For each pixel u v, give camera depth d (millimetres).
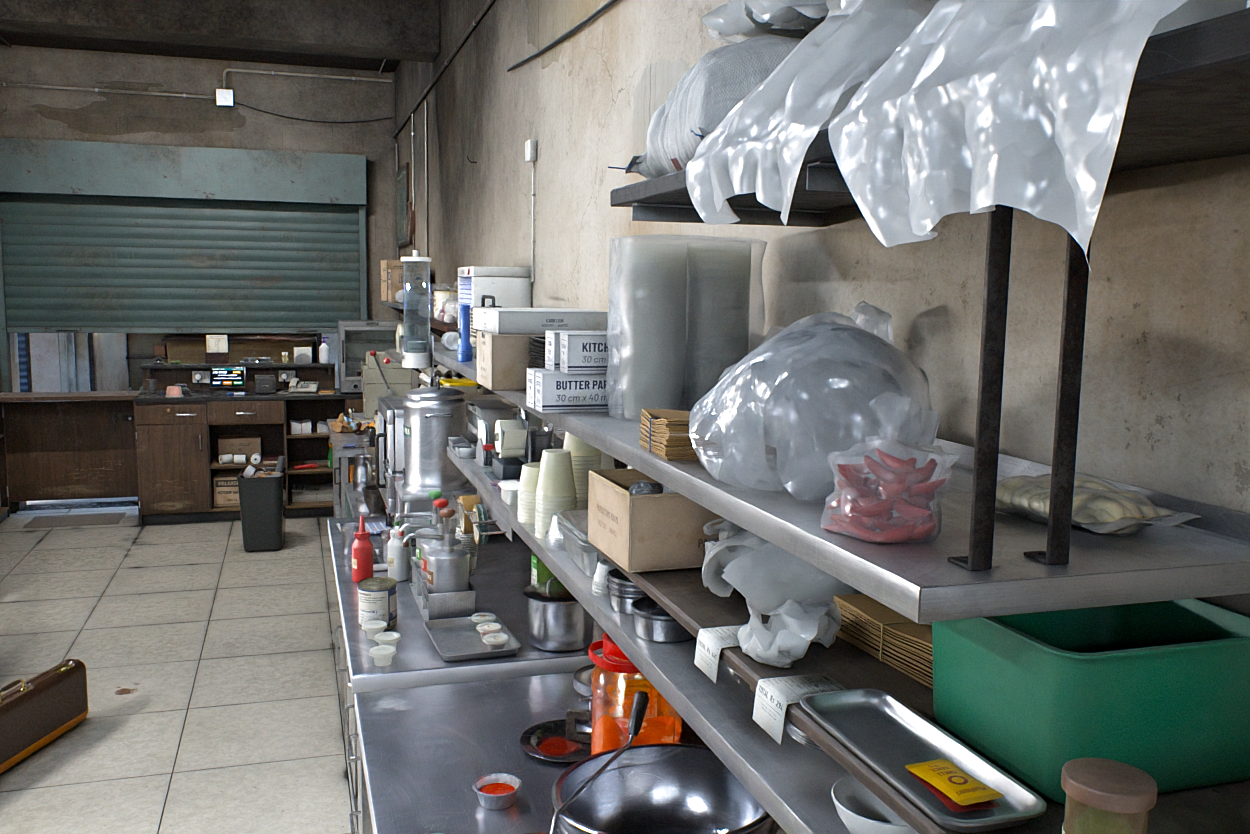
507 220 4206
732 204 1606
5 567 6460
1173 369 1041
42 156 7611
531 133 3757
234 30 5592
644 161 1639
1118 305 1109
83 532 7379
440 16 5883
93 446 7890
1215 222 990
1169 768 892
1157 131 826
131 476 7993
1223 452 987
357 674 2459
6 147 7539
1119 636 1090
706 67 1378
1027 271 1244
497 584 3214
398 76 8156
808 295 1773
